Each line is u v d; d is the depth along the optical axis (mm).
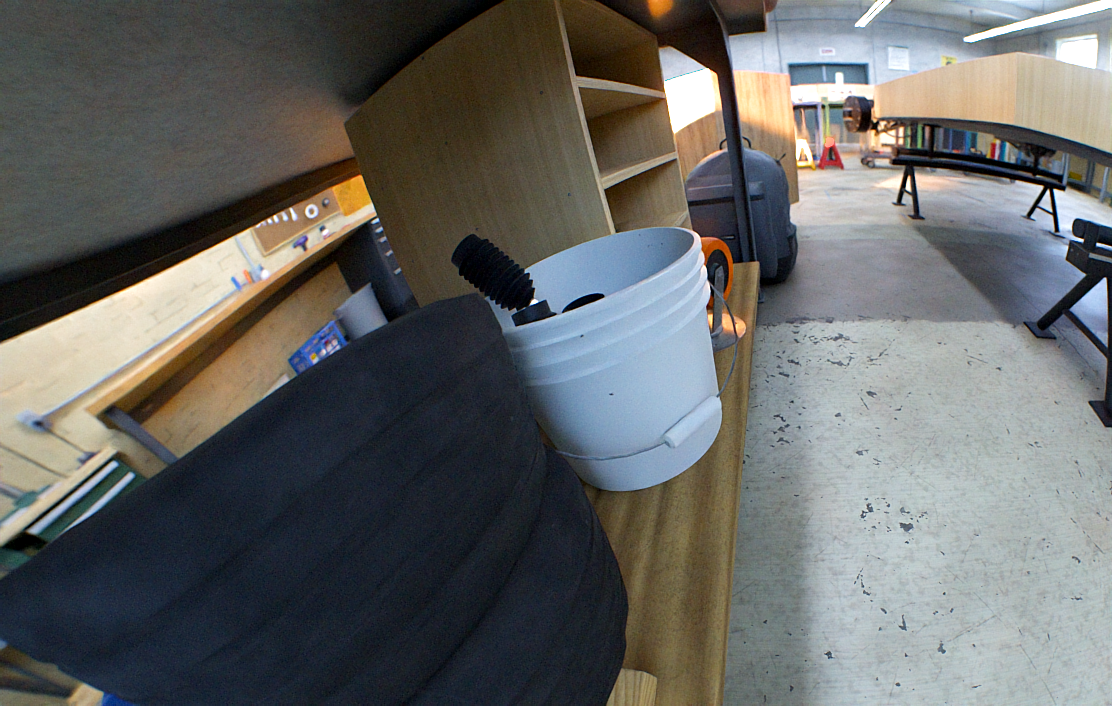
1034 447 638
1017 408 716
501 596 194
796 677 437
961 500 586
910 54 5168
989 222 1789
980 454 646
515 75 297
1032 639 408
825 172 3322
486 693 157
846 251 1434
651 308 343
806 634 476
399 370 121
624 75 628
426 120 309
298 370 1300
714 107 1132
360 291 1575
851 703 404
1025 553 499
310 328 1476
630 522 468
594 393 369
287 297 1181
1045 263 1322
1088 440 627
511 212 462
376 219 1473
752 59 5728
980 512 564
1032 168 1571
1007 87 467
